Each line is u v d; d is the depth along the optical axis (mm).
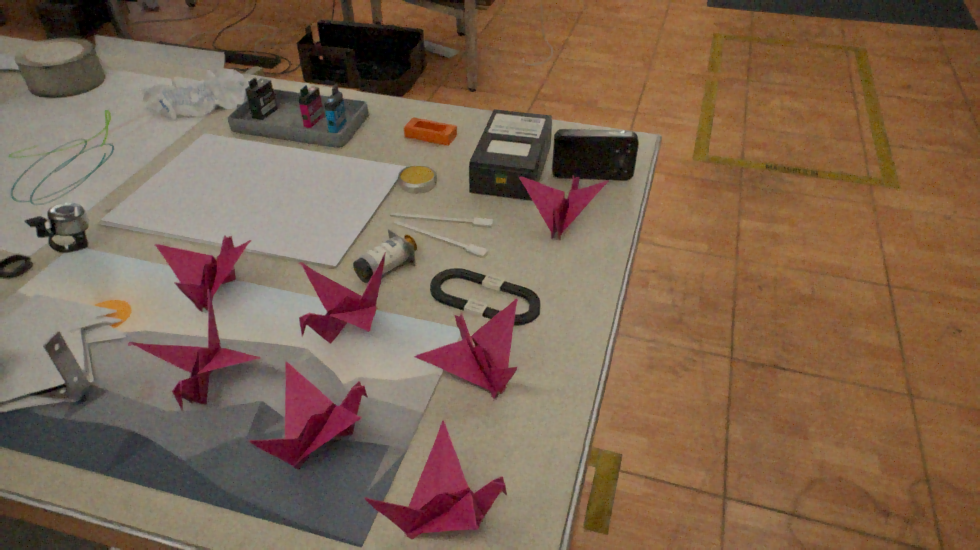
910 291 1934
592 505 1436
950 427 1593
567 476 572
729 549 1370
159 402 626
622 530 1397
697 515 1423
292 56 3074
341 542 529
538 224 830
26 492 562
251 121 968
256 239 799
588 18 3417
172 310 714
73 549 1138
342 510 546
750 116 2679
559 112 2703
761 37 3239
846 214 2202
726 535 1391
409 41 2932
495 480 519
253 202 854
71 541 1148
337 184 885
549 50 3136
